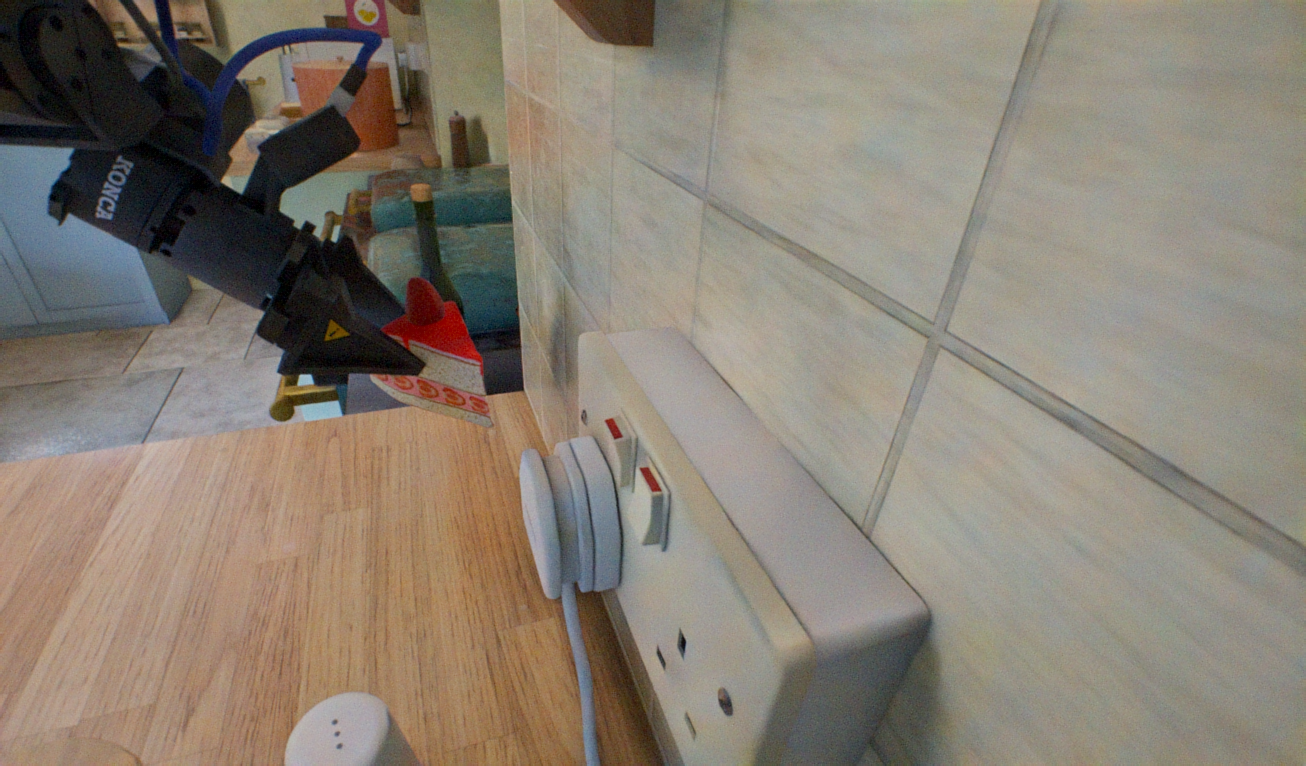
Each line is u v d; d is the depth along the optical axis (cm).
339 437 59.4
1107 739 9.0
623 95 24.6
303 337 32.6
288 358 32.9
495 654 40.1
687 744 16.8
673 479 15.2
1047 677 9.8
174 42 29.3
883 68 11.3
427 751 34.5
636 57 22.7
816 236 14.0
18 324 253.5
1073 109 8.1
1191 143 6.9
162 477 53.2
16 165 225.7
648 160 23.1
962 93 9.7
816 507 14.7
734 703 13.1
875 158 11.8
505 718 36.4
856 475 14.0
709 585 13.5
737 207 17.3
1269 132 6.2
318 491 52.7
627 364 20.3
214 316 285.3
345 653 39.6
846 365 13.7
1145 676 8.3
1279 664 6.8
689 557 14.4
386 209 124.4
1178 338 7.4
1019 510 9.9
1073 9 7.9
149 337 265.0
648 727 36.3
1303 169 6.0
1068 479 9.0
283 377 87.1
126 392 227.1
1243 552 7.0
